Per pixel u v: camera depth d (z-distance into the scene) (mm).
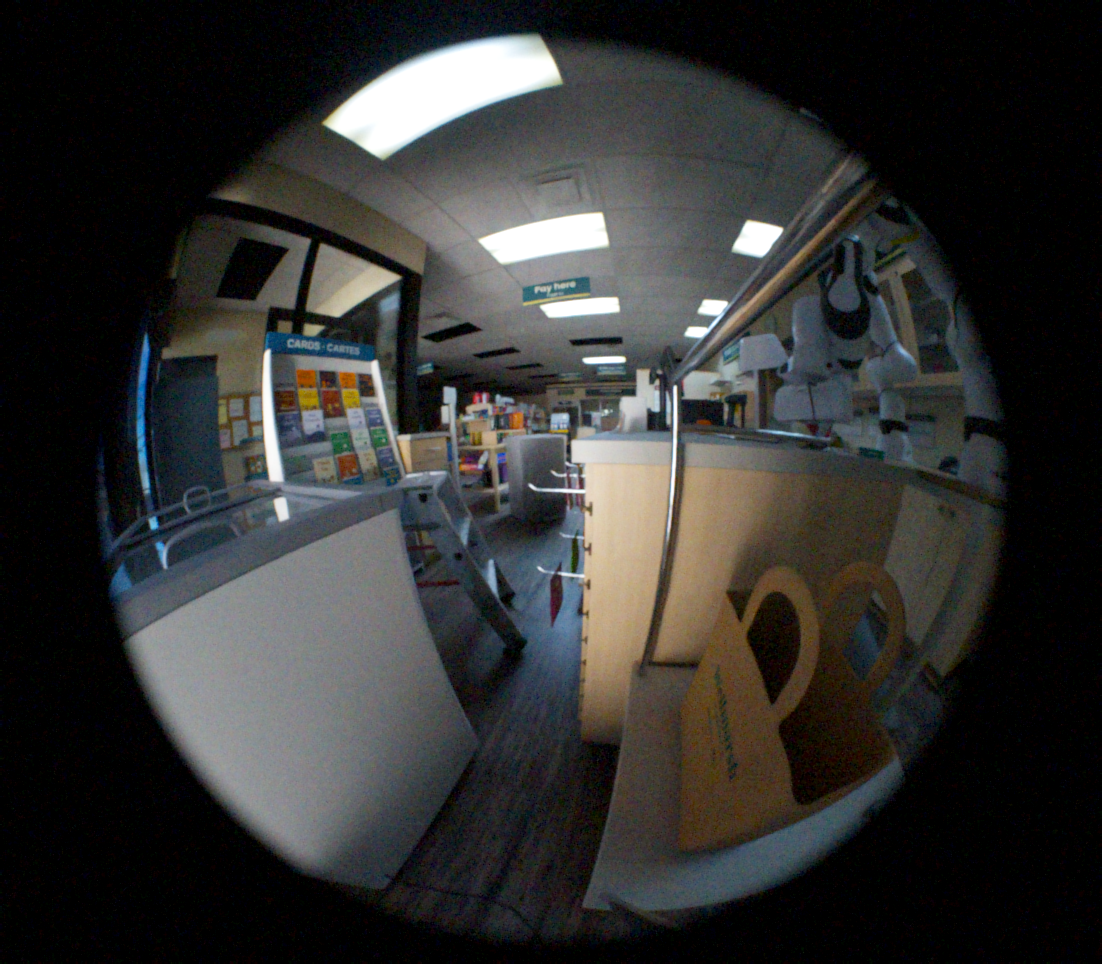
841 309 191
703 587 369
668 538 327
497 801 407
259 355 1654
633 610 412
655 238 1680
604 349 5831
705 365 5599
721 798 99
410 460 1573
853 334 201
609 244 1871
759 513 319
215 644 90
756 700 130
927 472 173
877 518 240
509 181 1032
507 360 6741
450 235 1588
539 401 14835
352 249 1012
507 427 3156
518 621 1264
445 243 1693
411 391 1908
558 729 675
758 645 262
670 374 1223
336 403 1165
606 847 115
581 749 594
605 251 2013
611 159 809
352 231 915
